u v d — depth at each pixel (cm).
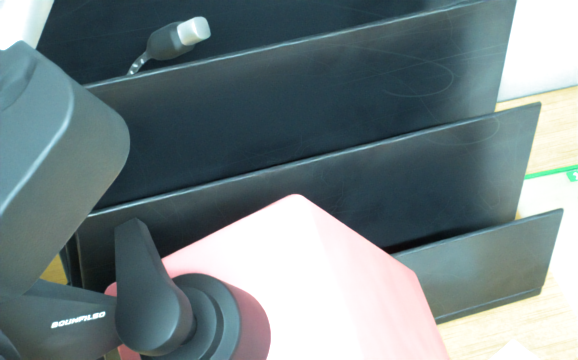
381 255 47.8
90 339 37.5
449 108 68.7
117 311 35.9
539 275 68.9
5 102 24.7
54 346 36.5
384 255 48.2
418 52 64.7
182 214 60.4
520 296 69.7
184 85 60.2
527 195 75.7
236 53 60.2
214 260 41.3
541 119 80.2
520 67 79.5
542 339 68.5
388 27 62.6
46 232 25.3
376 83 65.1
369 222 66.4
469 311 68.8
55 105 24.1
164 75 59.3
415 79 66.0
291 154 66.5
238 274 40.6
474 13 64.3
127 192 63.8
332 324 39.5
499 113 64.2
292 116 64.5
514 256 66.6
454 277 65.9
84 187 25.4
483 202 69.0
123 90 59.0
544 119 80.2
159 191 64.7
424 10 68.3
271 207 41.4
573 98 81.7
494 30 65.7
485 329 68.7
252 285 40.3
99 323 37.4
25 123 24.2
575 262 72.3
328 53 62.3
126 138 26.1
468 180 67.1
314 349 39.2
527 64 79.6
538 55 79.3
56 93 24.2
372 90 65.4
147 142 61.9
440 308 67.5
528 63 79.5
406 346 44.8
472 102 69.1
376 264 46.3
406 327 46.1
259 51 60.5
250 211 62.1
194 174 64.8
